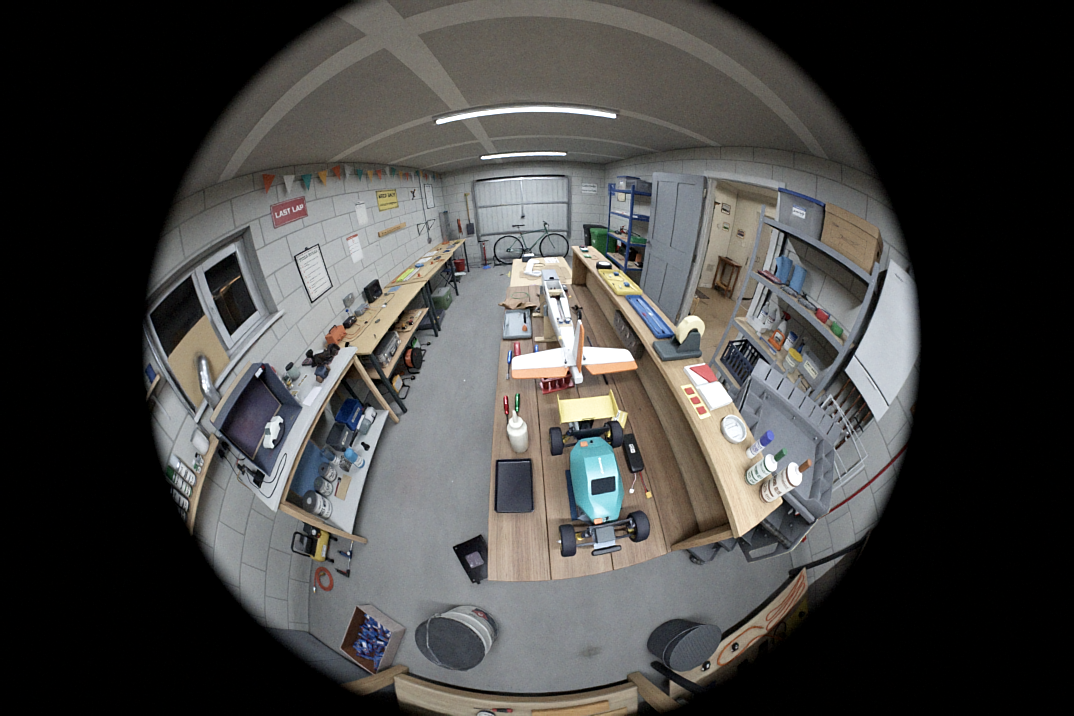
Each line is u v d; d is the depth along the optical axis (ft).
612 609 1.973
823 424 1.067
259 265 2.142
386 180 6.728
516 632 1.714
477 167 12.686
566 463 2.065
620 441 1.839
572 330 2.596
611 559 1.248
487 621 1.737
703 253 6.374
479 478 4.551
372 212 6.362
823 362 1.911
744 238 9.152
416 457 4.890
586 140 6.823
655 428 2.269
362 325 5.461
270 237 2.254
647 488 1.734
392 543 3.011
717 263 11.765
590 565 1.231
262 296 2.580
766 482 0.687
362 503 3.622
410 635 1.235
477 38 0.832
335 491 3.183
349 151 3.348
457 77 1.798
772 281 2.722
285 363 3.149
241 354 1.758
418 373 7.388
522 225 14.480
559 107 3.452
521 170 13.086
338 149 2.850
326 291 4.623
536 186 14.023
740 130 1.848
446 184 13.247
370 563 2.447
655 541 1.291
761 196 6.394
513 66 1.690
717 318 9.599
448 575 2.668
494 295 11.981
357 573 2.111
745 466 0.884
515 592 2.480
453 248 11.889
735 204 8.842
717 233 10.397
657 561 2.624
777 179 2.041
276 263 2.644
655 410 2.458
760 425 1.721
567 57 1.395
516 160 12.124
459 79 1.882
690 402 1.383
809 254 1.954
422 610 1.864
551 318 3.018
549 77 2.100
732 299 11.518
